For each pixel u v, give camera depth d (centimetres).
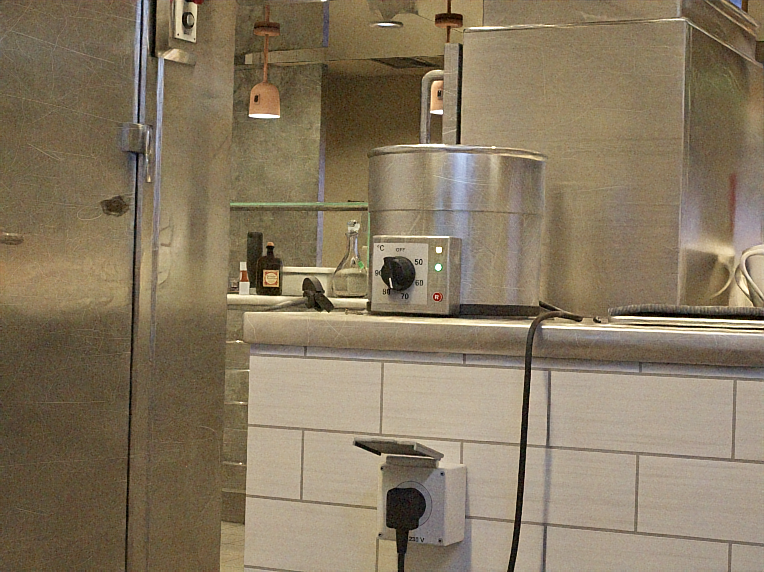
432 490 169.0
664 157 213.9
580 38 219.5
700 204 221.4
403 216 185.4
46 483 283.5
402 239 182.7
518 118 223.4
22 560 278.0
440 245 180.6
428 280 181.2
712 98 225.8
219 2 326.9
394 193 186.0
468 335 172.0
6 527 273.9
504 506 170.9
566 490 167.8
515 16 227.1
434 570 174.5
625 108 216.4
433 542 168.9
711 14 230.0
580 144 219.2
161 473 312.2
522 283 186.6
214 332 328.4
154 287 309.6
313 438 181.5
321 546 180.9
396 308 182.9
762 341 157.7
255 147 781.5
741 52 239.7
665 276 213.6
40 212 280.2
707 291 225.9
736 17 243.3
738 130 239.9
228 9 330.1
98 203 295.3
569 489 167.6
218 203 328.5
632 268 215.6
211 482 328.7
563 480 167.9
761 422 158.6
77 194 289.5
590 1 222.0
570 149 219.9
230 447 629.8
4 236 261.5
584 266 218.7
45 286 281.9
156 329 309.5
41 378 281.5
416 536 169.8
